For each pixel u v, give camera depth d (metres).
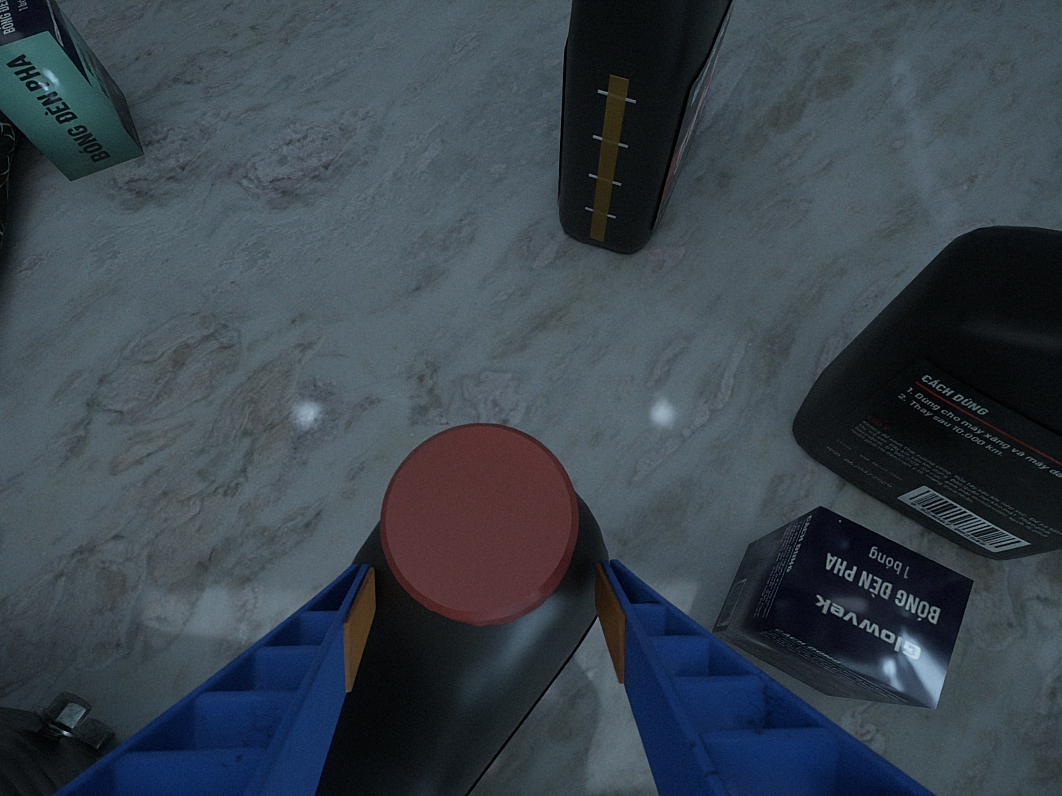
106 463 0.371
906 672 0.239
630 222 0.381
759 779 0.087
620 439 0.371
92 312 0.406
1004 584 0.340
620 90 0.298
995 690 0.323
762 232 0.419
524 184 0.435
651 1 0.259
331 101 0.464
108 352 0.396
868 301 0.400
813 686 0.319
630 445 0.370
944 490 0.306
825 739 0.086
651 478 0.363
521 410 0.379
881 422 0.294
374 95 0.465
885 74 0.464
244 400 0.384
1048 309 0.221
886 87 0.460
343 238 0.422
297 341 0.397
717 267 0.410
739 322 0.396
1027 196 0.426
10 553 0.354
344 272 0.413
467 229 0.423
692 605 0.339
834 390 0.313
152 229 0.427
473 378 0.386
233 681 0.103
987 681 0.324
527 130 0.451
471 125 0.454
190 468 0.369
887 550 0.254
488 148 0.446
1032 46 0.471
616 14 0.269
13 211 0.434
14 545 0.356
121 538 0.356
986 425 0.254
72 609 0.343
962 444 0.272
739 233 0.419
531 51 0.477
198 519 0.359
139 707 0.326
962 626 0.333
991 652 0.329
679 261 0.412
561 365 0.388
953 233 0.416
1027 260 0.234
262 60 0.478
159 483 0.367
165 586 0.347
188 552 0.353
